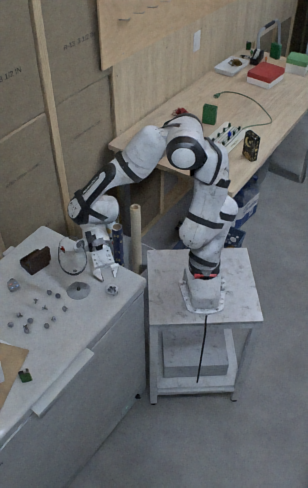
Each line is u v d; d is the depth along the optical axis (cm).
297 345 241.7
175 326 171.5
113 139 229.2
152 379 200.4
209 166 138.1
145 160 138.6
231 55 294.7
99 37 182.3
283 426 210.4
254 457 200.4
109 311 154.4
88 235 160.7
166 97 248.5
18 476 144.4
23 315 153.3
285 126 229.8
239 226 300.2
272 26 333.5
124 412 209.3
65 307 153.5
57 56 170.8
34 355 142.5
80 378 153.3
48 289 161.1
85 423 174.6
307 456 199.6
